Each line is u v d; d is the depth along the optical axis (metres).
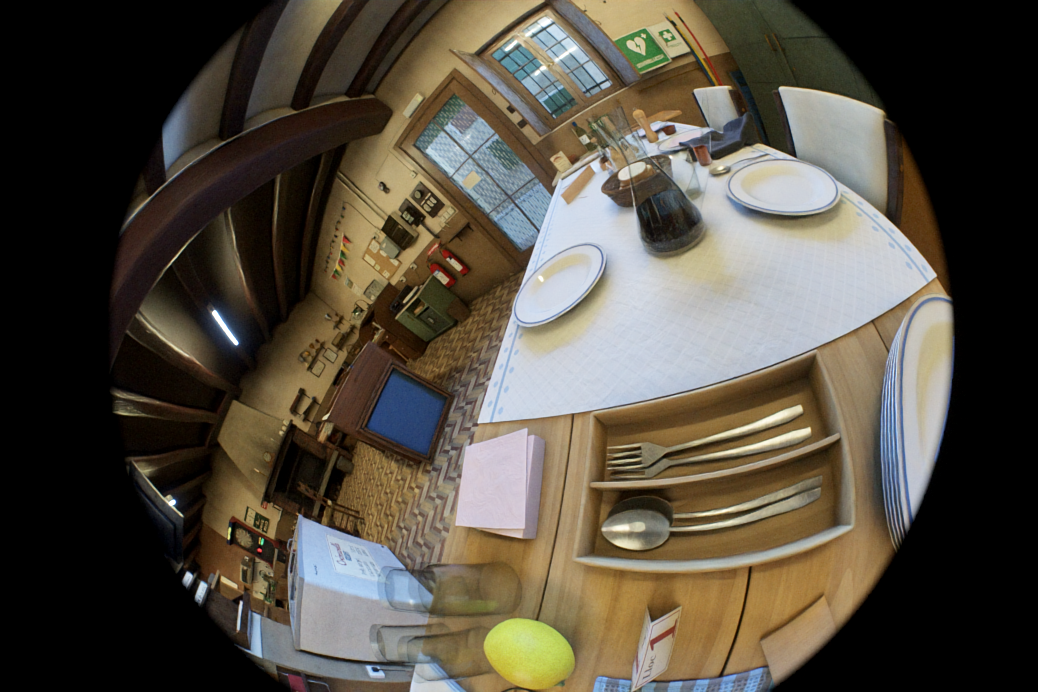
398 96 1.362
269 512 1.945
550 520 0.223
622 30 0.726
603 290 0.407
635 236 0.437
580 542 0.159
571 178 1.168
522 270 2.927
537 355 0.423
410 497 1.653
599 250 0.452
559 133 1.638
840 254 0.112
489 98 1.434
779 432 0.122
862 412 0.057
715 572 0.091
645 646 0.058
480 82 1.307
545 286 0.546
